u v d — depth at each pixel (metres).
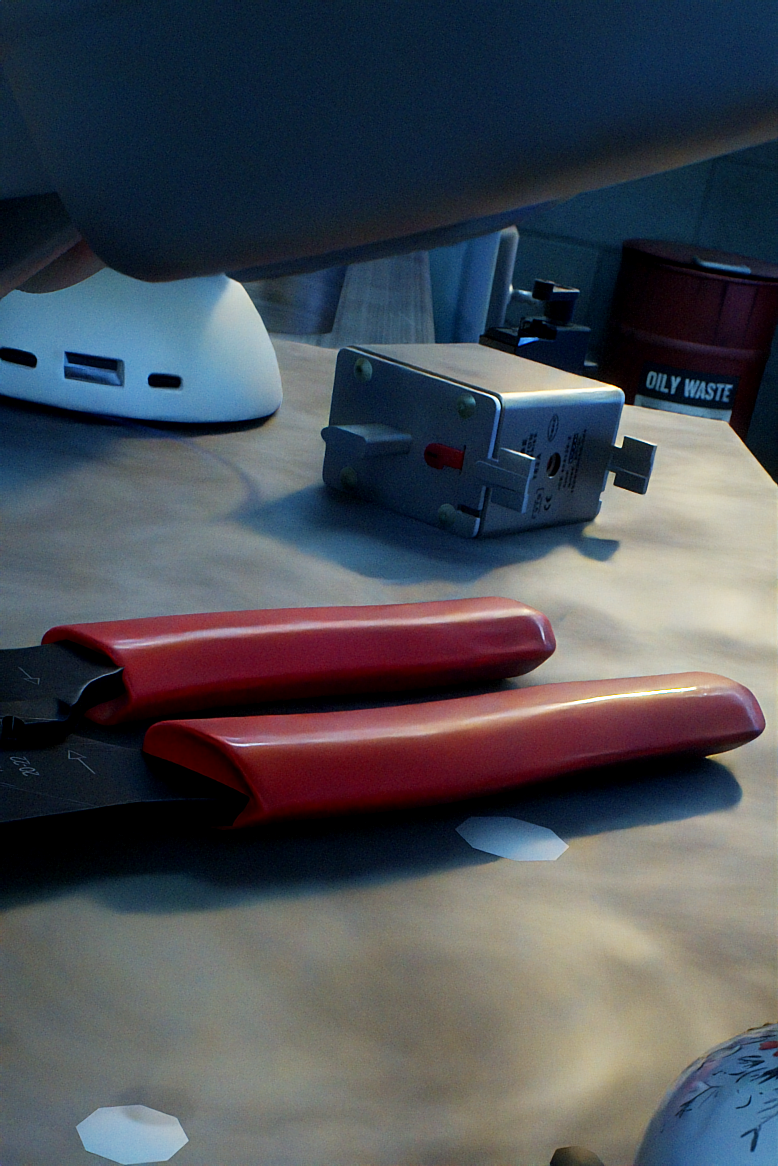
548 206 0.097
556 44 0.081
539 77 0.083
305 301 0.946
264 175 0.092
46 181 0.107
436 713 0.228
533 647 0.278
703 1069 0.124
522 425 0.362
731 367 3.643
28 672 0.219
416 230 0.094
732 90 0.082
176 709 0.238
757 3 0.079
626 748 0.243
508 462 0.355
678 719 0.252
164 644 0.234
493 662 0.272
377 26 0.084
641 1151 0.122
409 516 0.374
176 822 0.204
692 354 3.611
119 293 0.394
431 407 0.363
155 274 0.103
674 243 3.796
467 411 0.356
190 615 0.246
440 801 0.222
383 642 0.258
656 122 0.084
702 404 3.662
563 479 0.383
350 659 0.254
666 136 0.085
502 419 0.356
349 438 0.359
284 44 0.086
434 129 0.086
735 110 0.083
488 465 0.358
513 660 0.275
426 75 0.084
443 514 0.367
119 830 0.200
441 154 0.087
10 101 0.104
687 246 3.769
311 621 0.253
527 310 3.998
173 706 0.236
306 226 0.094
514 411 0.358
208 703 0.242
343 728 0.216
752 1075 0.118
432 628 0.264
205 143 0.092
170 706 0.235
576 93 0.083
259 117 0.089
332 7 0.084
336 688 0.256
